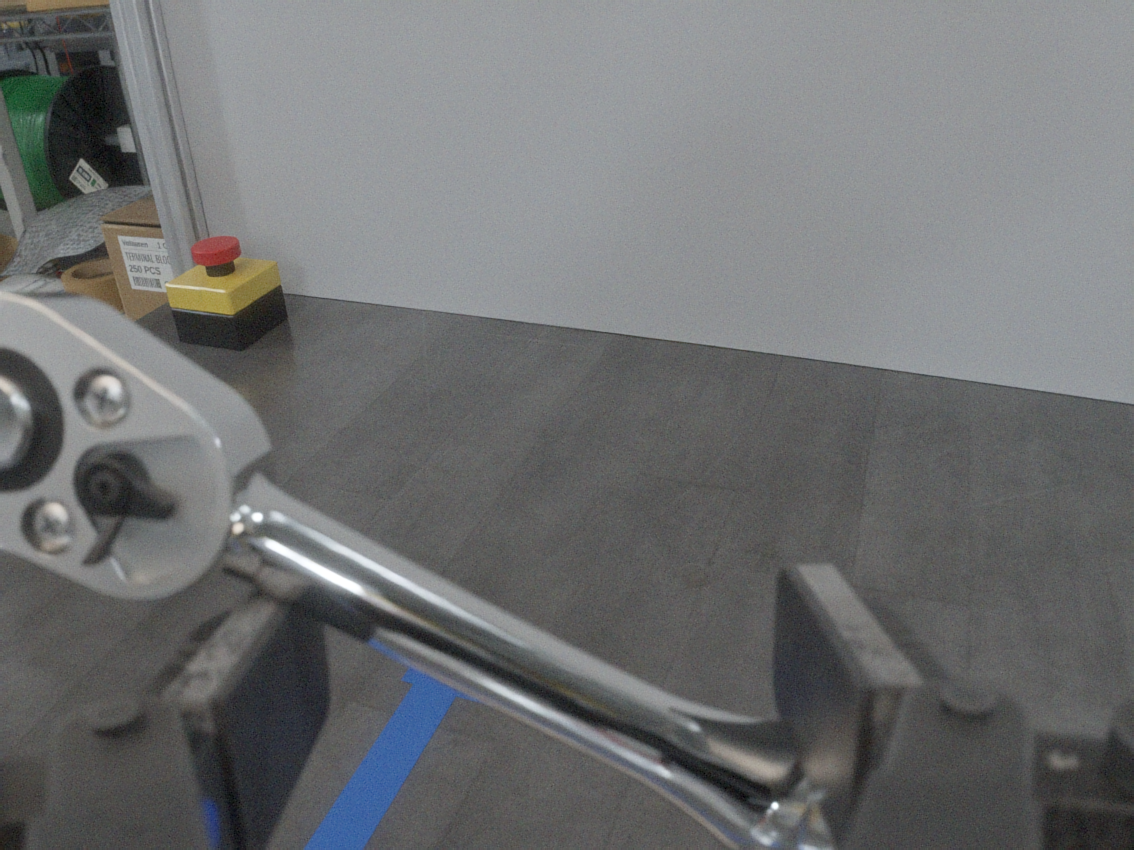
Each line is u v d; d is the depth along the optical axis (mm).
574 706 111
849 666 92
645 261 690
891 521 510
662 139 636
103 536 102
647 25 599
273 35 700
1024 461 555
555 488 551
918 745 75
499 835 349
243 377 693
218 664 95
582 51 623
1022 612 441
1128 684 395
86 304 111
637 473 562
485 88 663
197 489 107
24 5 1076
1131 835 71
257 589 116
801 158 608
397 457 587
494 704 112
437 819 356
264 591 111
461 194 716
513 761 380
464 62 658
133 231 1048
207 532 105
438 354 712
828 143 597
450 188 716
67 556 105
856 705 89
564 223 697
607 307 722
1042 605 444
